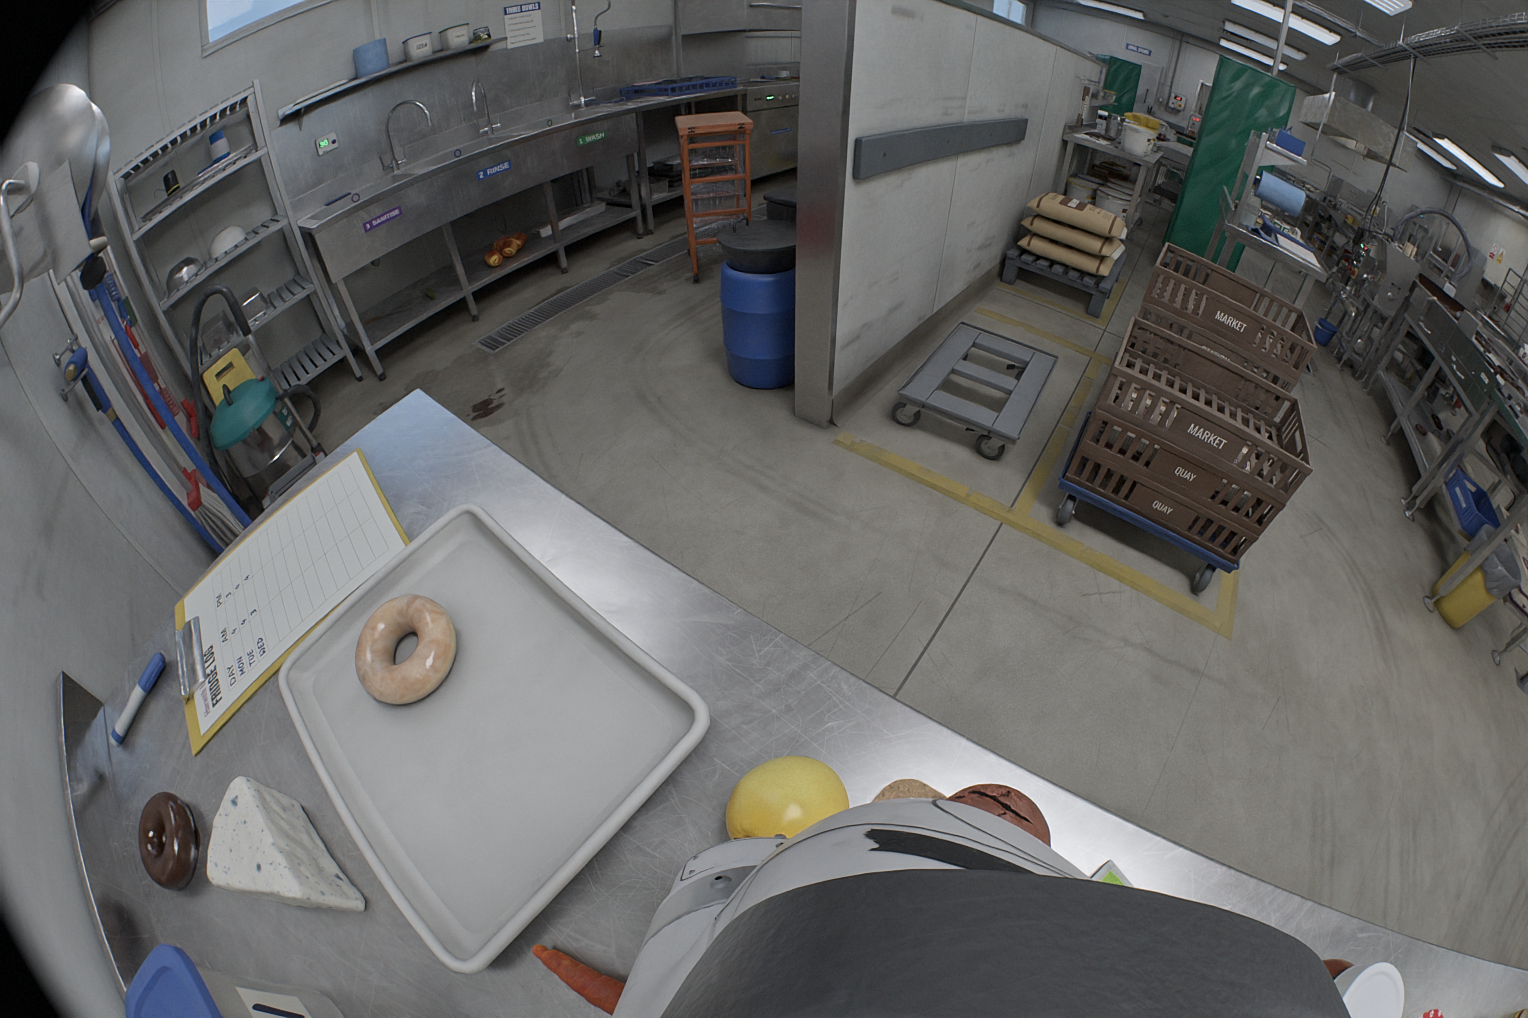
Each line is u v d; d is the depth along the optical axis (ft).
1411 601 4.823
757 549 5.060
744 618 1.243
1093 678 4.296
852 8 2.816
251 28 2.250
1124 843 0.912
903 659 4.397
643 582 1.292
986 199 6.984
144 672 0.820
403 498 1.436
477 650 1.128
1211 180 8.501
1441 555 5.417
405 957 0.657
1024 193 8.389
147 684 0.816
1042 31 23.357
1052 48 6.136
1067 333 8.109
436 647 1.032
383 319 7.029
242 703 0.919
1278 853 3.123
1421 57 3.452
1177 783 3.649
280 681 0.922
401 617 1.074
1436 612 4.691
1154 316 5.058
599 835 0.840
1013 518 5.427
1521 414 3.320
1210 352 4.439
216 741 0.830
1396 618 4.651
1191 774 3.689
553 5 6.593
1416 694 3.933
